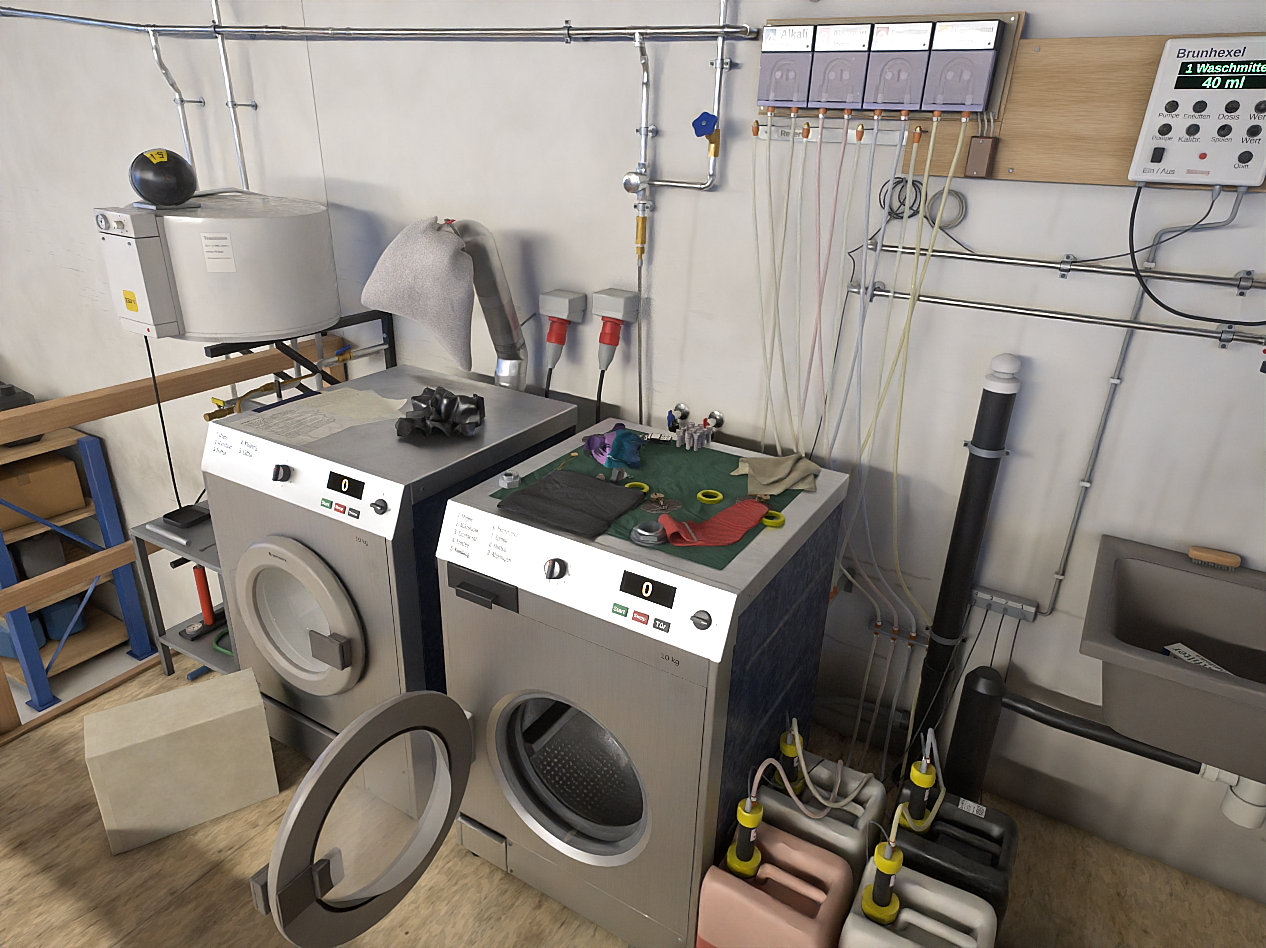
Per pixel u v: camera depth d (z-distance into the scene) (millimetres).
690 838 1722
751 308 2343
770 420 2430
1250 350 1793
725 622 1521
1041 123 1813
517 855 2071
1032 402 2045
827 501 1916
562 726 2206
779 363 2355
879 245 2012
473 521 1801
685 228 2365
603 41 2307
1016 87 1815
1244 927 2110
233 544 2274
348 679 2121
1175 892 2191
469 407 2191
